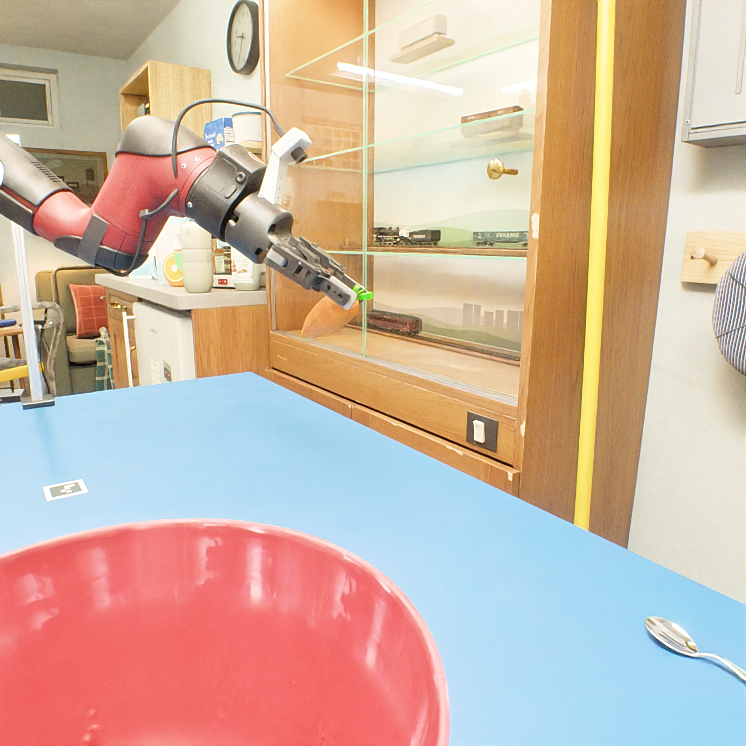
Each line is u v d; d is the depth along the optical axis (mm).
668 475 1083
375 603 308
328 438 969
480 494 756
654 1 880
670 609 513
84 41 3444
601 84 778
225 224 658
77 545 345
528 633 484
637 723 387
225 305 1598
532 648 465
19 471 814
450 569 582
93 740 333
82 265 3748
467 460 976
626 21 848
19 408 1122
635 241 970
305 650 343
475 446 983
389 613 297
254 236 641
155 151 641
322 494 754
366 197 1164
